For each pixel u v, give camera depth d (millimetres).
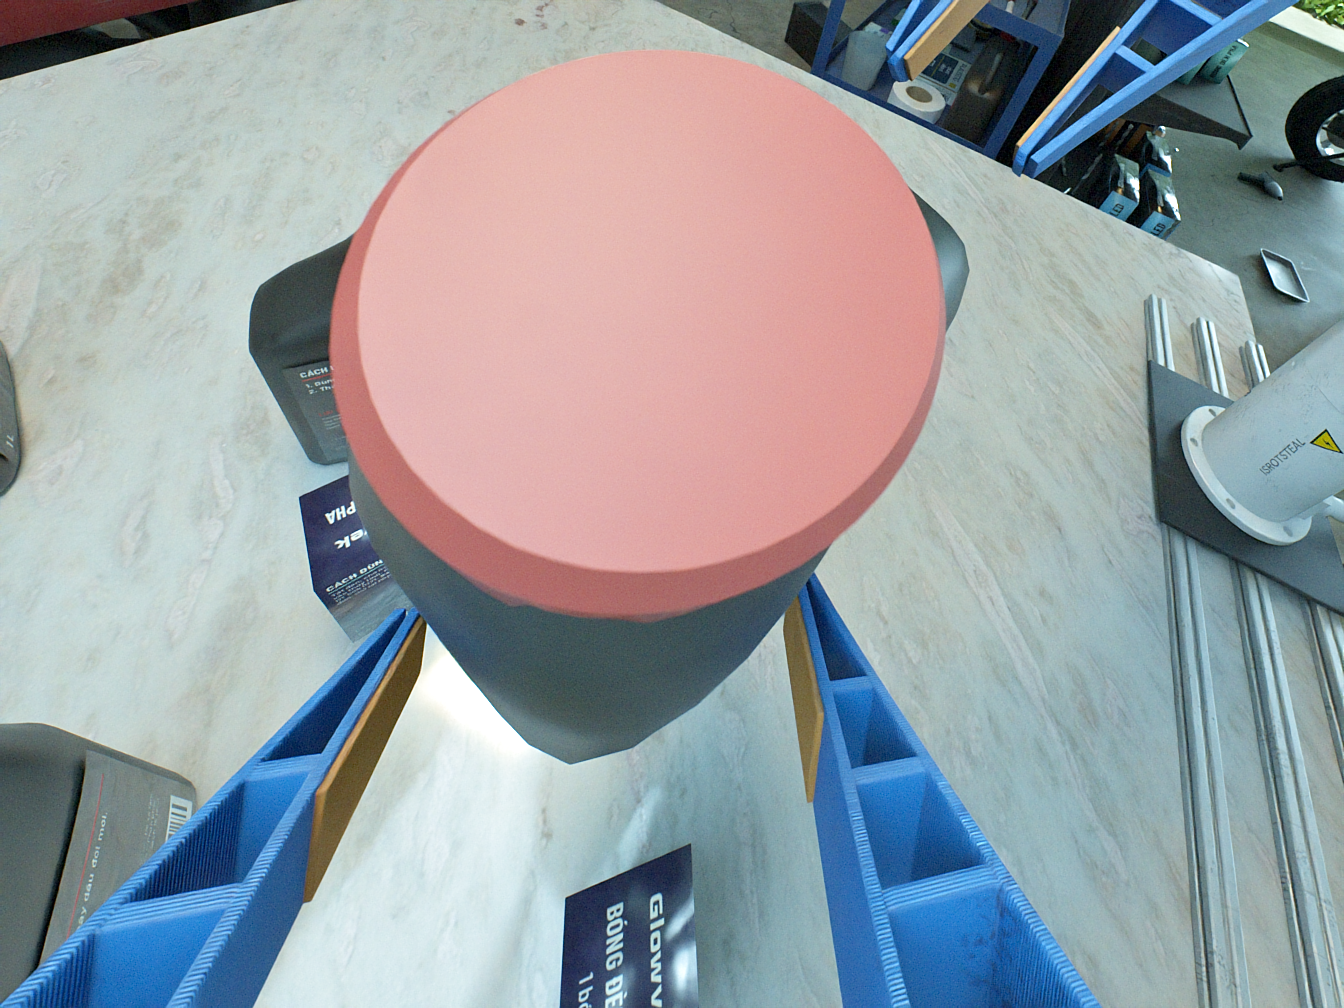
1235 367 738
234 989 59
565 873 302
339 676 84
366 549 303
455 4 830
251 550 357
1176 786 403
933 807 79
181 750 296
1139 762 407
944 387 590
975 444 553
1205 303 818
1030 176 110
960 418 569
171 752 295
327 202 545
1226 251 2481
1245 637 486
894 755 86
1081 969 329
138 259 461
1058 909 343
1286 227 2796
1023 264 767
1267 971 349
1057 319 709
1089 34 1521
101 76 575
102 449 372
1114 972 331
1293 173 3299
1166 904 358
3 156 490
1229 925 346
